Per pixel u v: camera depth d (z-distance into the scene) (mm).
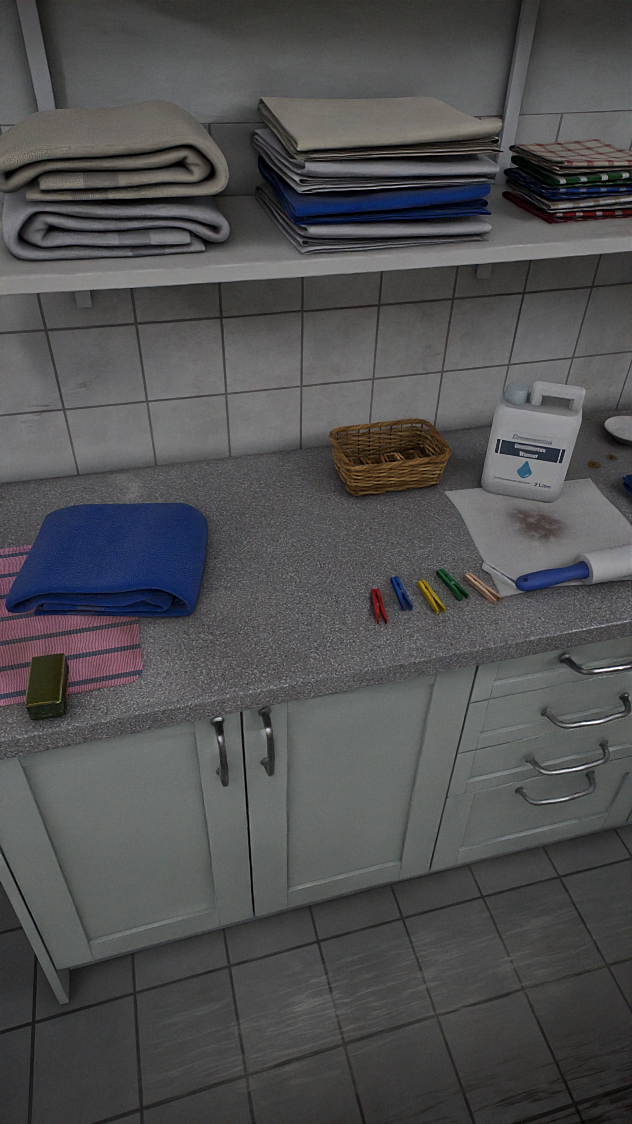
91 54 1047
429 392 1539
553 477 1362
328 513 1362
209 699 1019
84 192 893
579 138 1296
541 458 1345
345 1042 1507
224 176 917
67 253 930
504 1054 1499
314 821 1383
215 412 1438
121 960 1615
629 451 1557
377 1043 1507
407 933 1671
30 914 1315
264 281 1304
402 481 1400
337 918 1692
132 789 1176
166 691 1028
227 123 1140
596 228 1098
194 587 1138
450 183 978
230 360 1379
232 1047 1496
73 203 907
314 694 1071
